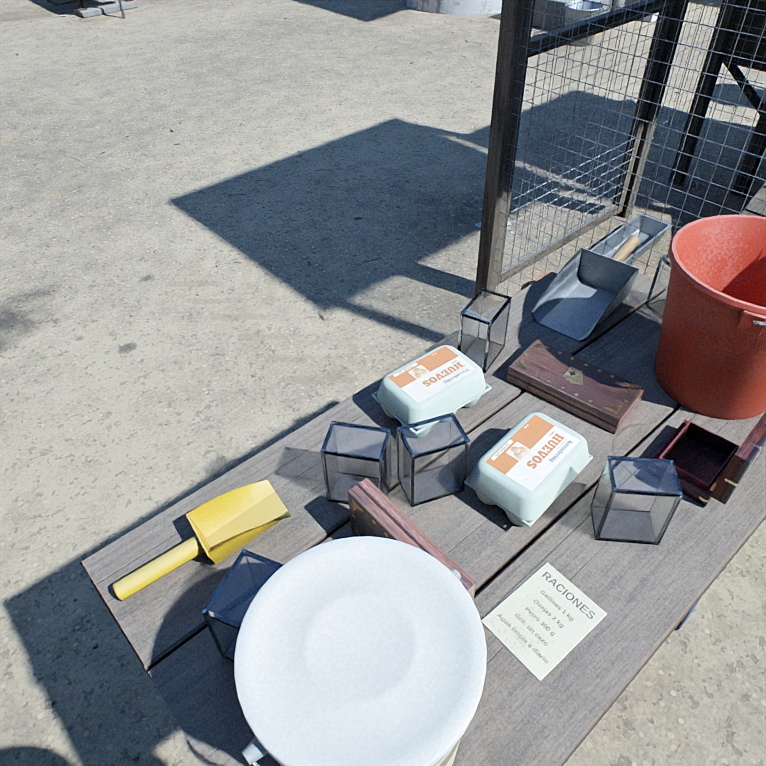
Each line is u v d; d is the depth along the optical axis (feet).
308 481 2.986
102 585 2.616
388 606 1.870
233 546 2.619
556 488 2.728
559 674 2.324
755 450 2.610
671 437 3.046
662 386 3.380
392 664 1.747
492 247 7.827
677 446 3.079
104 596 2.580
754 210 8.382
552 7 16.969
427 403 3.030
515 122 6.895
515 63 6.417
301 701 1.681
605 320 3.829
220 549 2.573
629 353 3.606
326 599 1.890
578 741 2.168
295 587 1.920
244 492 2.802
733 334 2.828
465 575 2.294
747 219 3.210
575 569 2.630
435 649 1.775
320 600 1.888
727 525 2.771
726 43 9.243
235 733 2.199
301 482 2.983
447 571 1.942
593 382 3.288
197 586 2.605
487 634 2.437
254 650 1.779
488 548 2.709
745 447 2.622
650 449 3.091
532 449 2.802
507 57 6.372
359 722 1.641
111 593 2.589
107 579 2.635
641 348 3.636
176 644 2.438
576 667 2.341
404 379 3.144
